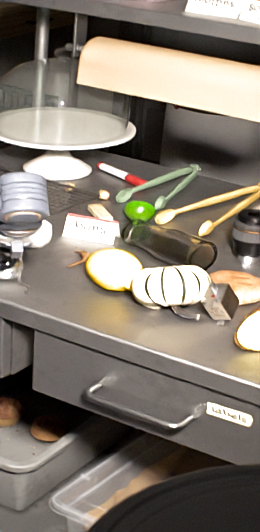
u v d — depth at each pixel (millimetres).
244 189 2043
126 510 1069
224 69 1713
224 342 1523
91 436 2136
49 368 1636
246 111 1706
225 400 1477
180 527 1065
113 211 1955
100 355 1564
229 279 1667
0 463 1938
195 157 3464
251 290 1646
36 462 1944
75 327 1547
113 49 1804
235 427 1491
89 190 2046
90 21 4240
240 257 1775
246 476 1151
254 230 1718
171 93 1764
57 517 2028
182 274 1558
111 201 2000
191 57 1750
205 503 1104
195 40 4154
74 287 1657
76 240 1824
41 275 1690
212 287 1545
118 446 2264
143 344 1504
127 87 1804
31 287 1649
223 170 3474
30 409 2369
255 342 1498
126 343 1510
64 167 2095
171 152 3520
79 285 1665
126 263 1618
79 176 2099
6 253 1526
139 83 1789
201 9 1706
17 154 2216
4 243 1460
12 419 2282
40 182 1345
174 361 1477
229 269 1752
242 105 1705
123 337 1519
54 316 1566
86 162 2194
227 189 2096
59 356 1611
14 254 1459
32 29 3914
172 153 3517
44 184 1353
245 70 1701
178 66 1745
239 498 1115
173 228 1898
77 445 2098
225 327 1565
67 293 1637
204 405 1502
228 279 1668
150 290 1556
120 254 1629
